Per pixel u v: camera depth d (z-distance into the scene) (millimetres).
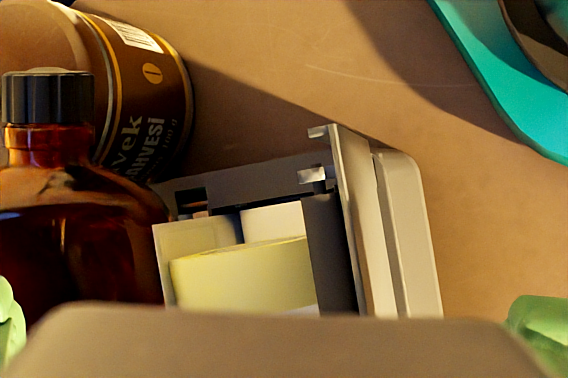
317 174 164
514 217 271
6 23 264
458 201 280
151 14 332
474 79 276
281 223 247
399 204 242
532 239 269
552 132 250
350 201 164
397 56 287
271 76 309
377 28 290
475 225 277
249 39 313
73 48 251
